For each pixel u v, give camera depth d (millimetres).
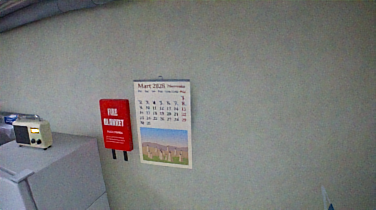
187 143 1169
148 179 1307
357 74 897
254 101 1057
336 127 973
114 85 1236
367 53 863
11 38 1419
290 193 1098
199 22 1048
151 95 1169
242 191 1167
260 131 1078
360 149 955
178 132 1170
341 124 963
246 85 1052
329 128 983
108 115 1240
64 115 1389
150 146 1231
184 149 1180
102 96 1273
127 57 1181
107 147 1289
